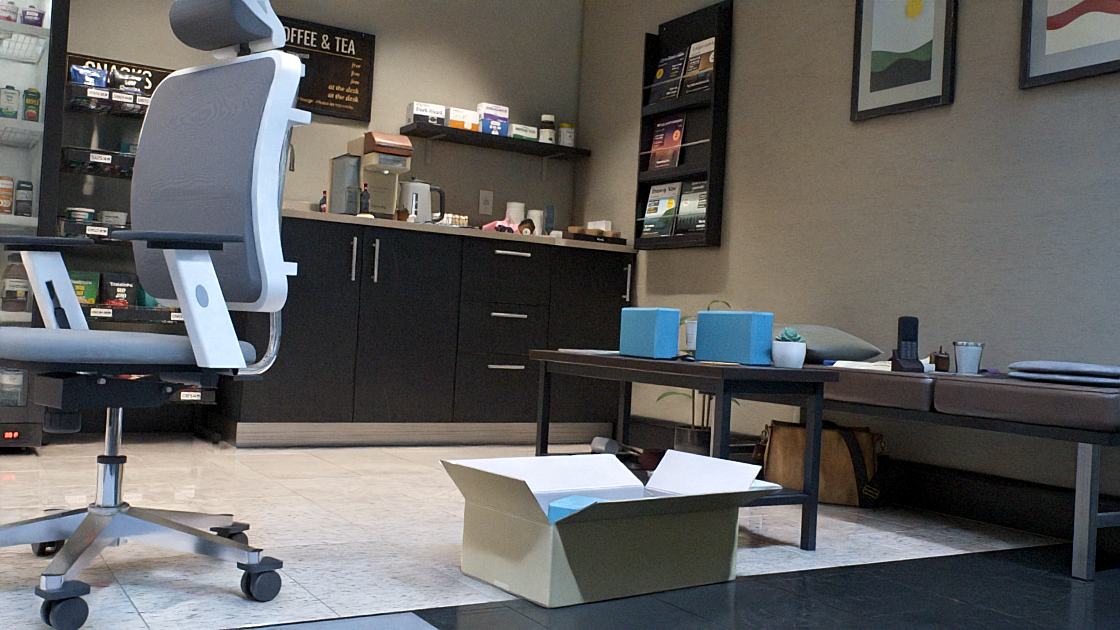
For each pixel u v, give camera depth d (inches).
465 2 195.87
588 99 205.97
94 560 81.56
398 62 188.96
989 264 125.74
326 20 181.77
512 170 201.71
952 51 131.30
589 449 177.67
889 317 138.38
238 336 155.21
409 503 115.11
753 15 165.14
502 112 194.59
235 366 69.65
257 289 74.88
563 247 180.45
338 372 159.44
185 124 79.78
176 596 72.64
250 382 152.41
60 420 70.68
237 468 133.96
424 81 191.71
